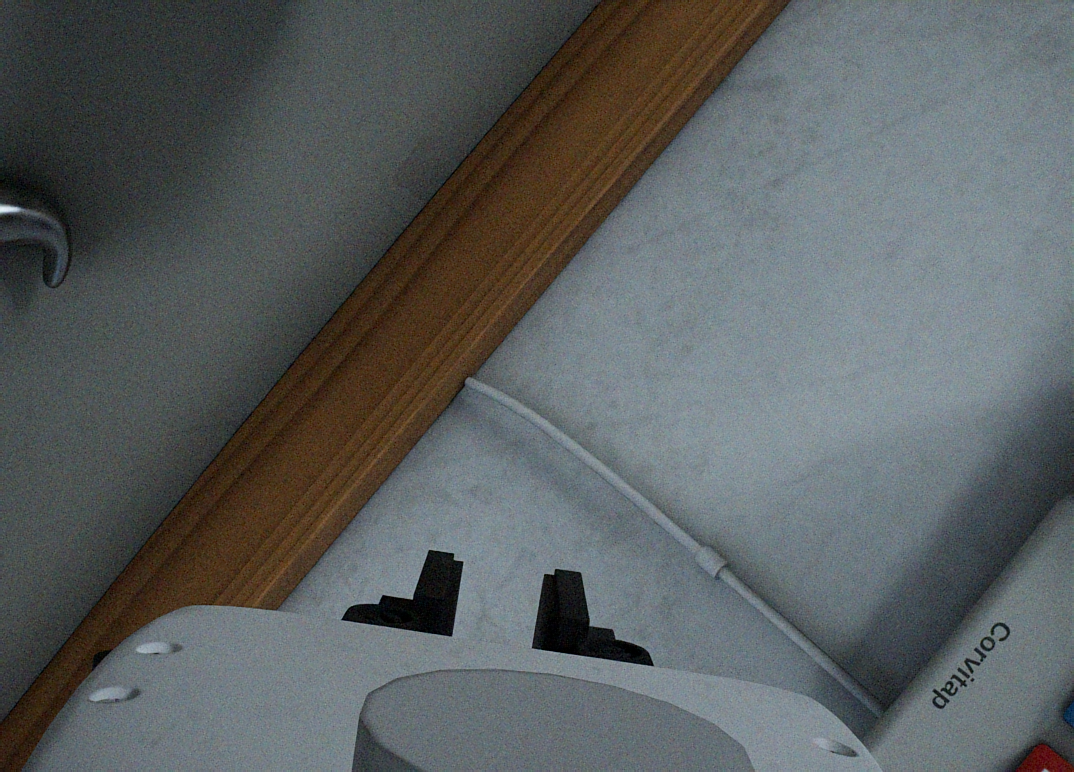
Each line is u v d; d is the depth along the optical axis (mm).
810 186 501
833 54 520
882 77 505
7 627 537
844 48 519
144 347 508
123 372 507
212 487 557
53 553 532
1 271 447
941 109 488
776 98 524
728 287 501
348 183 531
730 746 63
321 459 536
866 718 415
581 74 553
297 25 474
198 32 448
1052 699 341
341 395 544
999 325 446
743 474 468
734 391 483
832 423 460
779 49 533
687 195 525
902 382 454
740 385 482
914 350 457
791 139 513
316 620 182
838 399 463
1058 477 417
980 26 494
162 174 471
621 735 63
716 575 450
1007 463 427
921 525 432
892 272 472
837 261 484
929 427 444
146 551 560
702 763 60
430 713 62
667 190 530
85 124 439
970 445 435
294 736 128
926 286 464
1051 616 348
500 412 525
